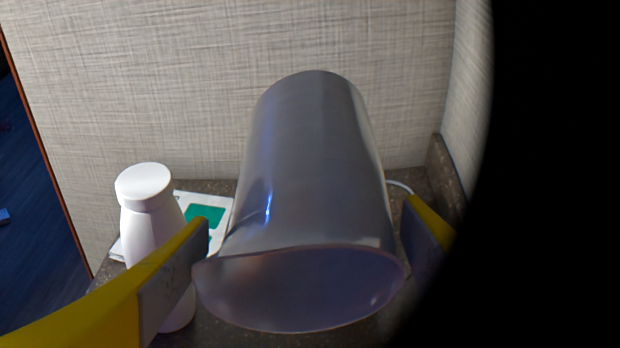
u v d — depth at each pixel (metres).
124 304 0.061
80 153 0.589
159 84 0.477
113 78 0.505
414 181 0.307
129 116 0.519
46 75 0.555
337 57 0.350
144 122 0.511
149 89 0.487
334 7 0.333
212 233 0.390
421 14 0.275
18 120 3.061
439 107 0.290
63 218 1.894
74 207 0.652
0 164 2.546
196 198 0.454
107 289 0.066
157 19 0.443
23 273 1.610
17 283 1.560
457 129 0.247
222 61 0.424
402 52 0.303
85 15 0.486
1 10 0.544
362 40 0.327
